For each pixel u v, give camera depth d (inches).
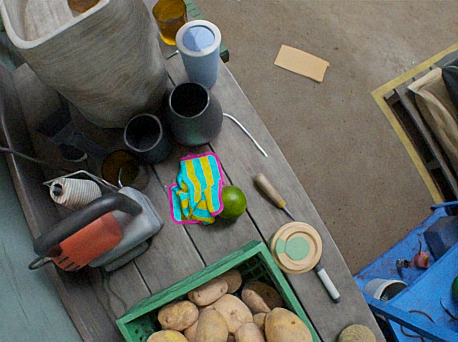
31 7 19.11
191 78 26.09
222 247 25.34
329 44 66.17
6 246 17.53
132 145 23.95
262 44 66.09
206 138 24.25
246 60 65.29
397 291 48.17
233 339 19.76
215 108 22.89
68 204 19.39
